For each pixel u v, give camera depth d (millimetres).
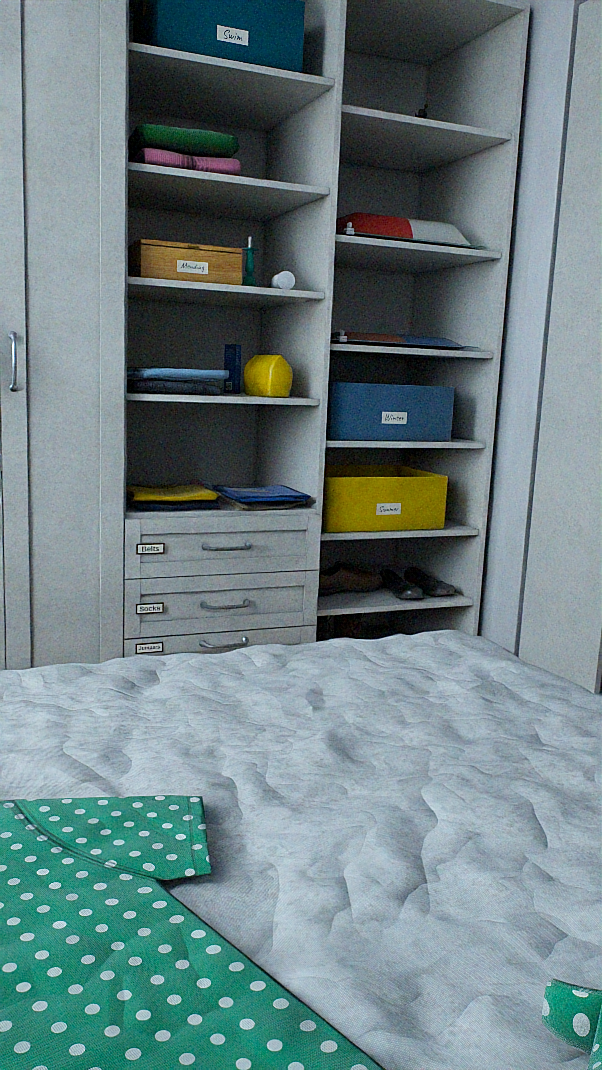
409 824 934
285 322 2777
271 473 2938
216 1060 583
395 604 2784
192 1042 598
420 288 3134
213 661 1423
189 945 699
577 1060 619
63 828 865
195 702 1219
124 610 2410
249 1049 594
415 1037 637
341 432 2609
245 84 2406
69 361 2238
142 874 795
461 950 728
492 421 2766
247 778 1012
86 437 2290
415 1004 672
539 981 702
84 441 2290
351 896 792
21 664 2330
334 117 2395
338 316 3087
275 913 778
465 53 2826
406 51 2909
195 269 2362
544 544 2604
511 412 2730
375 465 3038
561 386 2511
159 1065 577
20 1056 580
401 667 1437
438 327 3031
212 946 700
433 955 721
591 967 711
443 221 2979
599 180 2342
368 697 1271
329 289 2478
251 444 3055
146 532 2391
